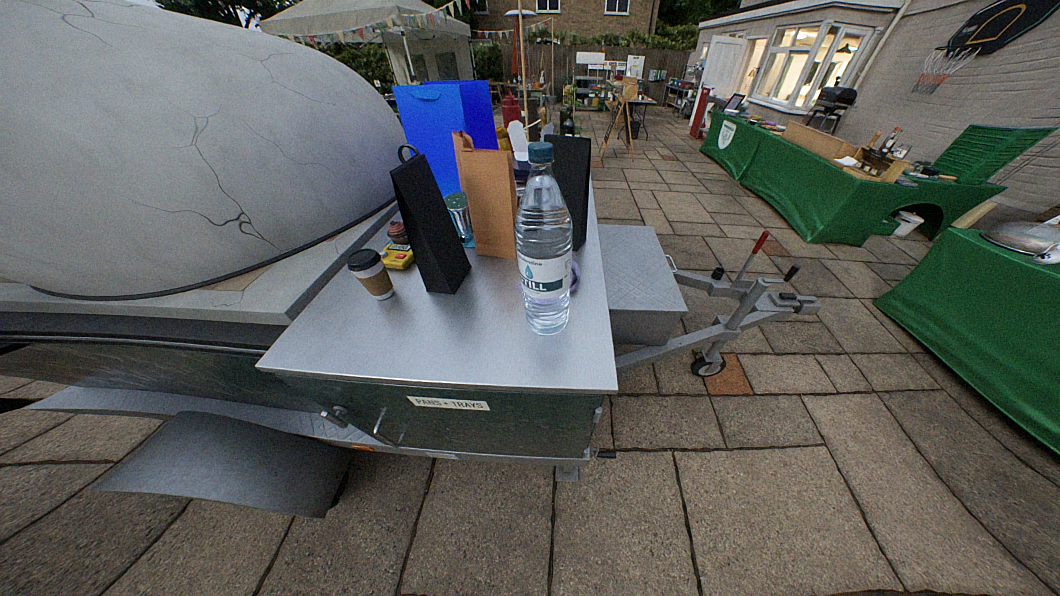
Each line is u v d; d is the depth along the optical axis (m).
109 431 1.176
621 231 1.341
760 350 1.673
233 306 0.540
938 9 3.006
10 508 0.978
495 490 1.122
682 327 1.809
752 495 1.098
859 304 1.999
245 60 0.547
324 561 0.897
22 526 0.938
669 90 8.830
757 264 2.361
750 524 1.020
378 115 0.845
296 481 0.718
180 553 0.871
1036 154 2.349
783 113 4.617
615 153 4.756
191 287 0.574
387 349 0.469
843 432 1.278
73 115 0.404
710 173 4.141
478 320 0.523
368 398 0.499
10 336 0.550
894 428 1.276
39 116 0.394
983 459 1.143
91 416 1.228
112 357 0.636
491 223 0.611
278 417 0.829
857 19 3.493
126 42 0.446
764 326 1.821
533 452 0.737
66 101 0.402
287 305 0.546
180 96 0.463
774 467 1.177
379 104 0.876
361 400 0.510
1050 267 1.174
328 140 0.674
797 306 1.290
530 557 0.957
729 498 1.095
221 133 0.503
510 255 0.664
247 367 0.617
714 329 1.195
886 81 3.596
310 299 0.597
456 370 0.443
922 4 3.133
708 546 0.975
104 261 0.480
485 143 0.796
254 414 0.828
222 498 0.586
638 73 8.970
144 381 0.776
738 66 5.850
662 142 5.486
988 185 2.323
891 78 3.525
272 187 0.592
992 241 1.364
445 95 0.635
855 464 1.162
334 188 0.713
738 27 5.762
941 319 1.530
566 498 1.106
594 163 4.295
